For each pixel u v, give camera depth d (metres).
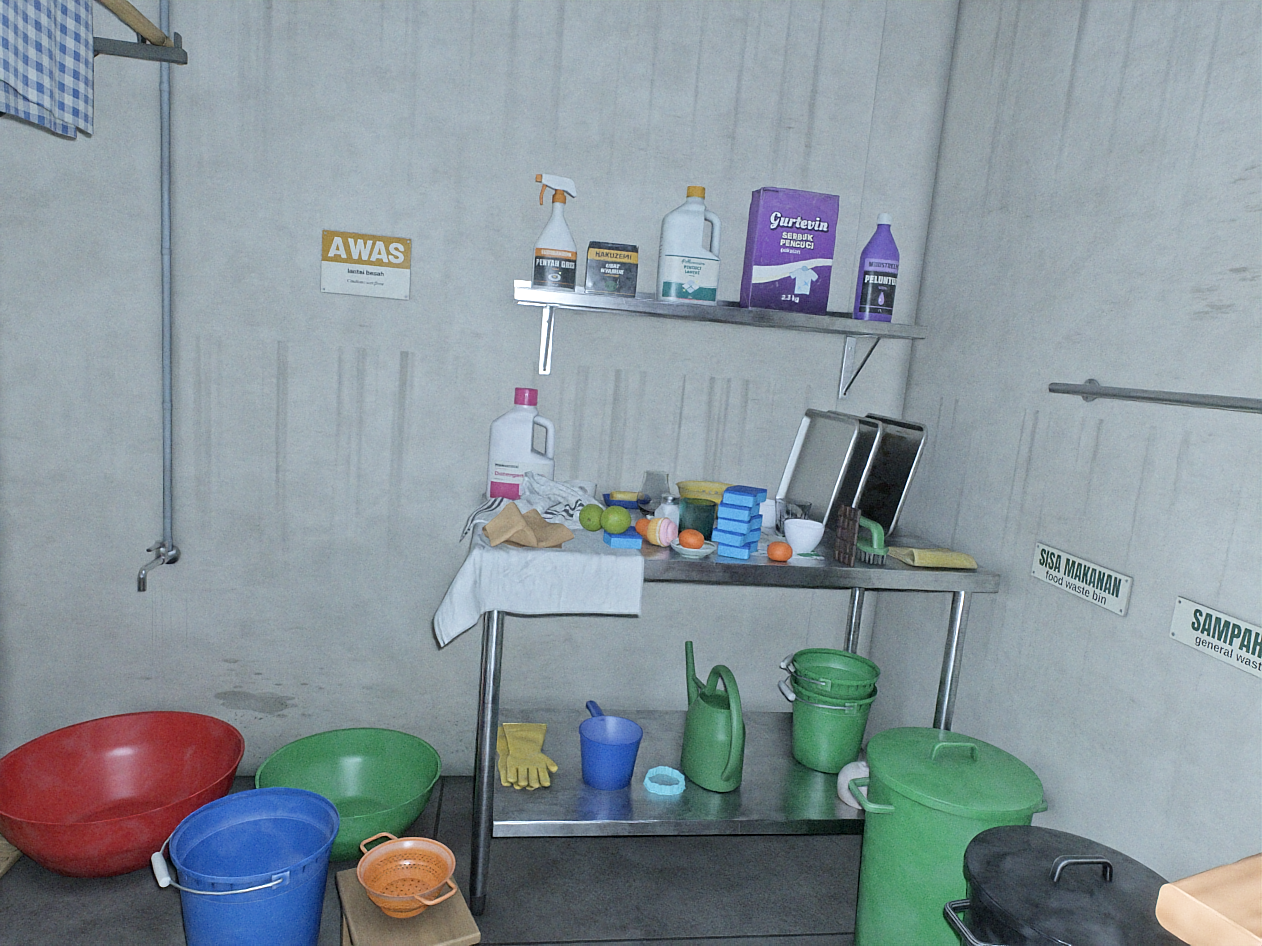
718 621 2.302
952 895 1.475
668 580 2.259
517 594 1.572
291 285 1.986
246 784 2.136
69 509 1.998
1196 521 1.304
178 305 1.957
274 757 1.988
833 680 1.945
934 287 2.151
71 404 1.959
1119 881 1.235
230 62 1.886
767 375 2.202
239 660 2.122
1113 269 1.516
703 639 2.305
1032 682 1.672
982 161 1.965
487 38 1.958
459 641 2.200
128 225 1.912
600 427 2.158
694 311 1.903
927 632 2.083
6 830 1.654
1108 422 1.506
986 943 1.173
